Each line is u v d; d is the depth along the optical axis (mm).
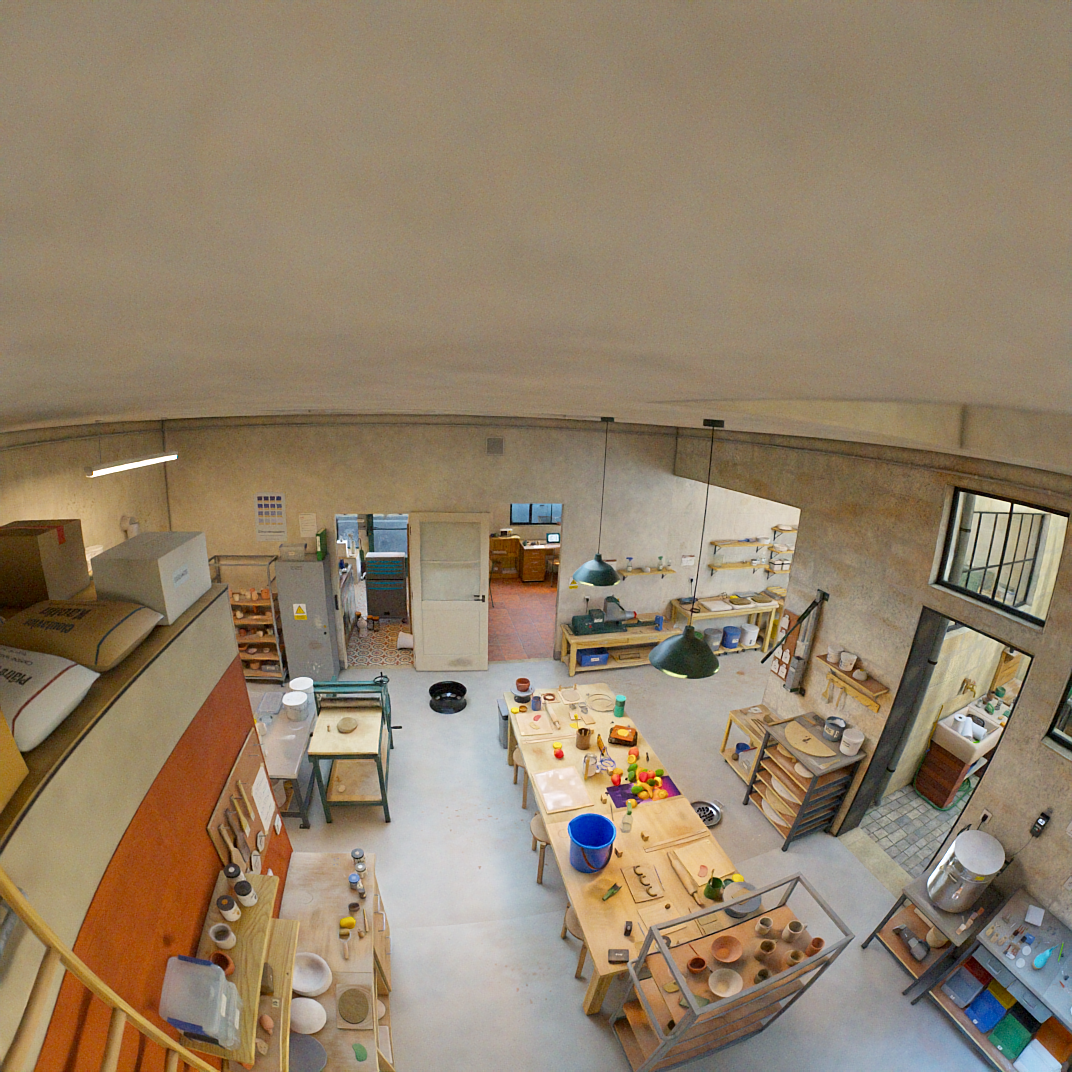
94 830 673
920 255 100
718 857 2308
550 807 2779
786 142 69
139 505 4157
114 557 1240
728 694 5512
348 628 6534
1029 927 929
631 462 5998
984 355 176
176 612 1380
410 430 5312
